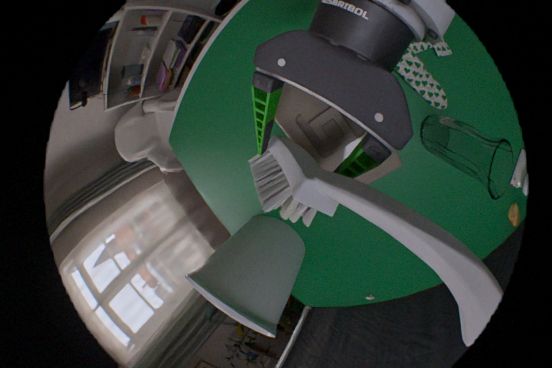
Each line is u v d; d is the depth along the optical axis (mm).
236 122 371
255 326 341
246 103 335
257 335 1268
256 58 82
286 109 208
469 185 171
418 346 153
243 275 283
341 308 584
